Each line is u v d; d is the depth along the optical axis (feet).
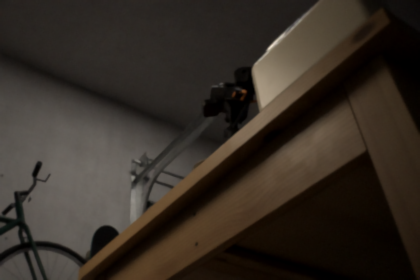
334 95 2.320
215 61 11.755
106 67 11.863
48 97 11.521
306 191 2.278
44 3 10.382
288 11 10.629
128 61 11.718
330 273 3.201
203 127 9.529
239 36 11.159
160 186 11.882
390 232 2.753
